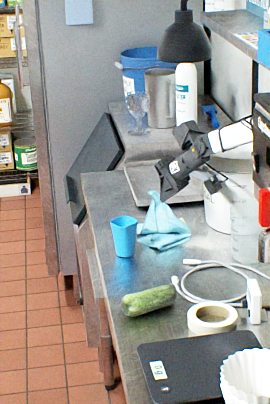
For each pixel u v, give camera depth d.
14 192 4.921
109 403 2.895
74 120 3.287
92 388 2.984
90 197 2.459
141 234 2.179
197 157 1.968
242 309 1.770
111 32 3.170
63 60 3.185
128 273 1.960
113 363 3.136
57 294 3.696
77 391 2.970
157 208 2.141
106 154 2.866
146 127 2.885
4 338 3.348
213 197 2.140
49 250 3.499
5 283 3.824
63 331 3.382
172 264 1.996
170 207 2.354
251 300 1.683
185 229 2.129
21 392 2.982
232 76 2.998
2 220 4.571
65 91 3.234
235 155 2.067
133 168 2.652
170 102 2.784
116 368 3.102
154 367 1.531
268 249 0.883
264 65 1.564
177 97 2.723
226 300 1.794
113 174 2.650
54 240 3.484
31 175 5.280
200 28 2.315
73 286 3.764
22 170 4.934
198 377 1.495
